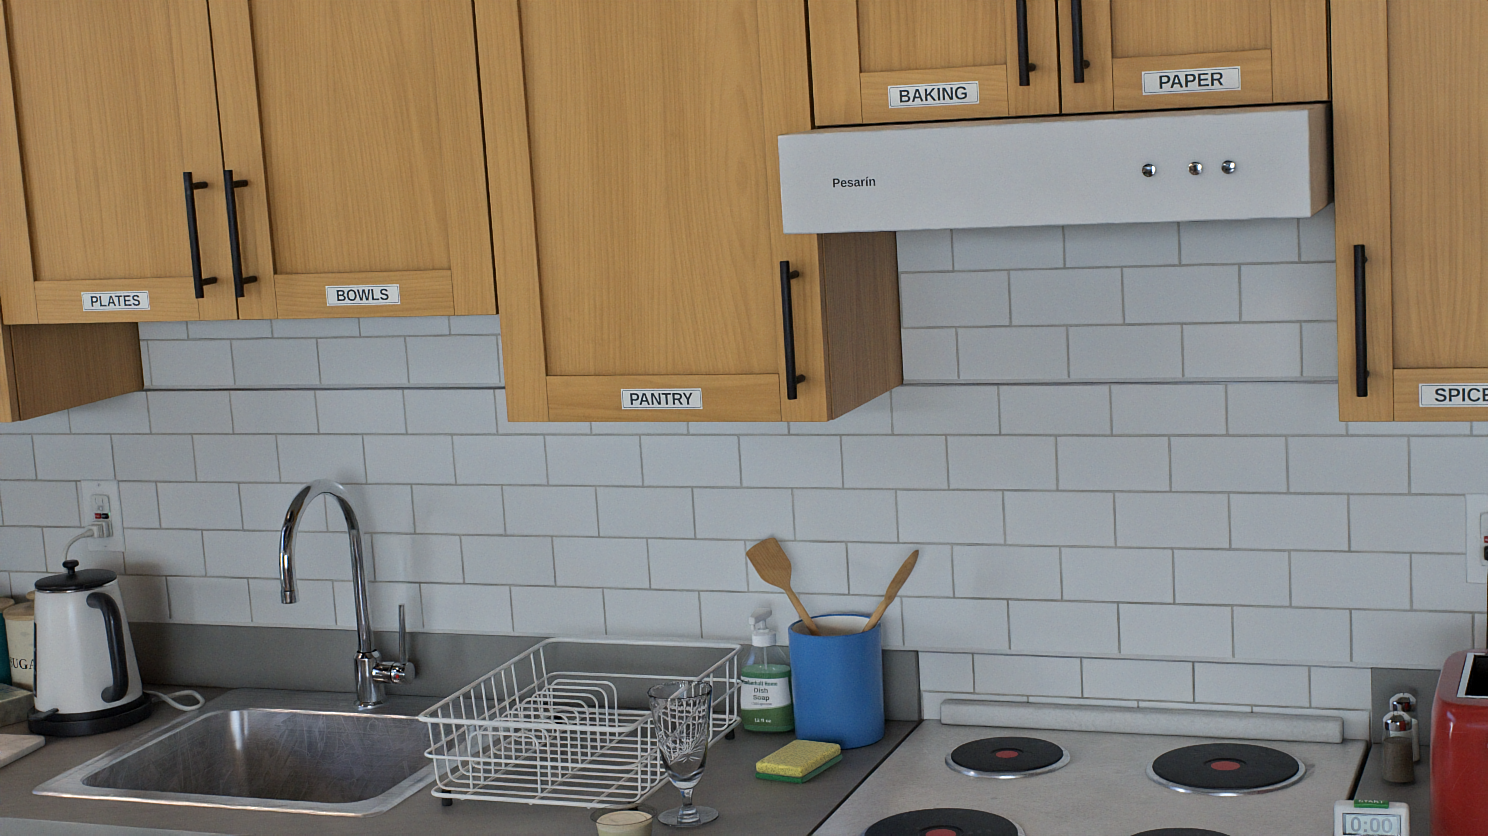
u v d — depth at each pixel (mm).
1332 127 2595
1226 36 2567
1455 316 2531
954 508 3099
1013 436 3052
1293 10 2529
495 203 2919
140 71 3084
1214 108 2593
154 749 3293
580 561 3316
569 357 2928
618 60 2834
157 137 3092
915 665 3149
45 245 3188
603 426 3266
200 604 3568
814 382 2806
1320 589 2940
